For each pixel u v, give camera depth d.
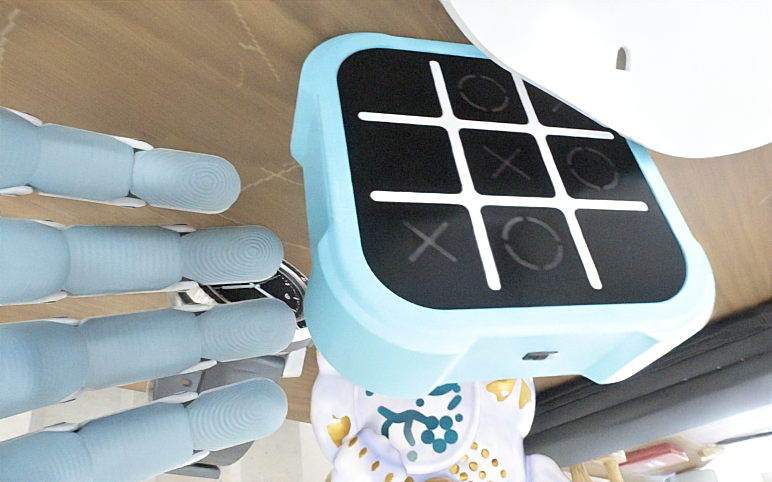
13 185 0.100
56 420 0.276
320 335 0.101
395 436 0.230
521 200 0.109
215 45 0.127
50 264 0.108
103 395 0.301
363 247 0.094
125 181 0.111
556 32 0.101
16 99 0.131
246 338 0.133
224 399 0.128
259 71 0.135
